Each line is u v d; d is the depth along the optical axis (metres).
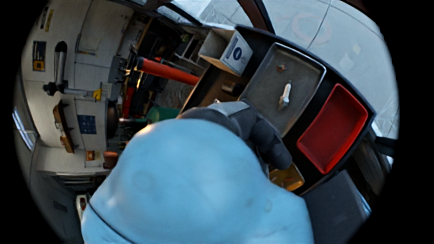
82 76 1.415
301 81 0.193
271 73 0.244
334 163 0.112
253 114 0.067
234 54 0.242
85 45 1.099
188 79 0.876
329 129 0.143
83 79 1.469
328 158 0.135
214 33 0.266
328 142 0.142
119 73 2.024
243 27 0.284
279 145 0.086
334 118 0.136
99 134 2.581
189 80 0.887
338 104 0.129
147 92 2.514
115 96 2.305
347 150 0.101
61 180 1.396
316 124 0.167
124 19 1.292
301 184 0.159
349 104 0.107
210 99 0.382
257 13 0.250
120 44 1.539
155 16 1.031
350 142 0.092
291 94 0.211
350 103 0.104
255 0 0.195
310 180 0.157
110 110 0.742
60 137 1.395
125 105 2.155
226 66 0.253
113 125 0.755
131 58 0.513
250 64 0.289
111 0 0.553
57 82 0.803
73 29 0.695
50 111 1.018
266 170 0.086
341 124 0.122
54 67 0.689
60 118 1.201
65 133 1.453
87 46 1.143
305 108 0.173
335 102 0.135
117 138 3.176
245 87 0.299
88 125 2.143
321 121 0.159
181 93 1.944
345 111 0.116
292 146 0.204
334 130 0.134
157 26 1.813
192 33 1.124
